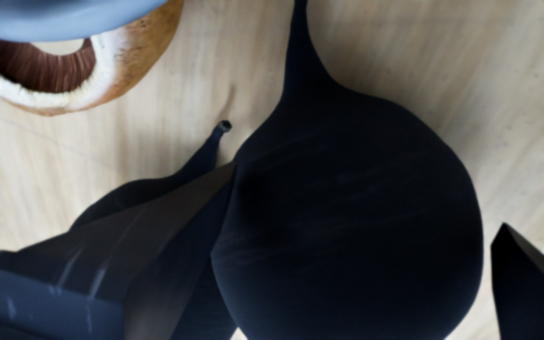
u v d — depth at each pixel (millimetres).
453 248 165
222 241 180
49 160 316
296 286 161
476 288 177
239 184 180
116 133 278
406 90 205
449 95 200
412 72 198
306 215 162
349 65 205
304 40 192
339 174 164
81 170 313
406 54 193
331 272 158
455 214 167
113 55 170
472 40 180
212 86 234
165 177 264
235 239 175
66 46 192
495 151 211
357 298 158
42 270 102
